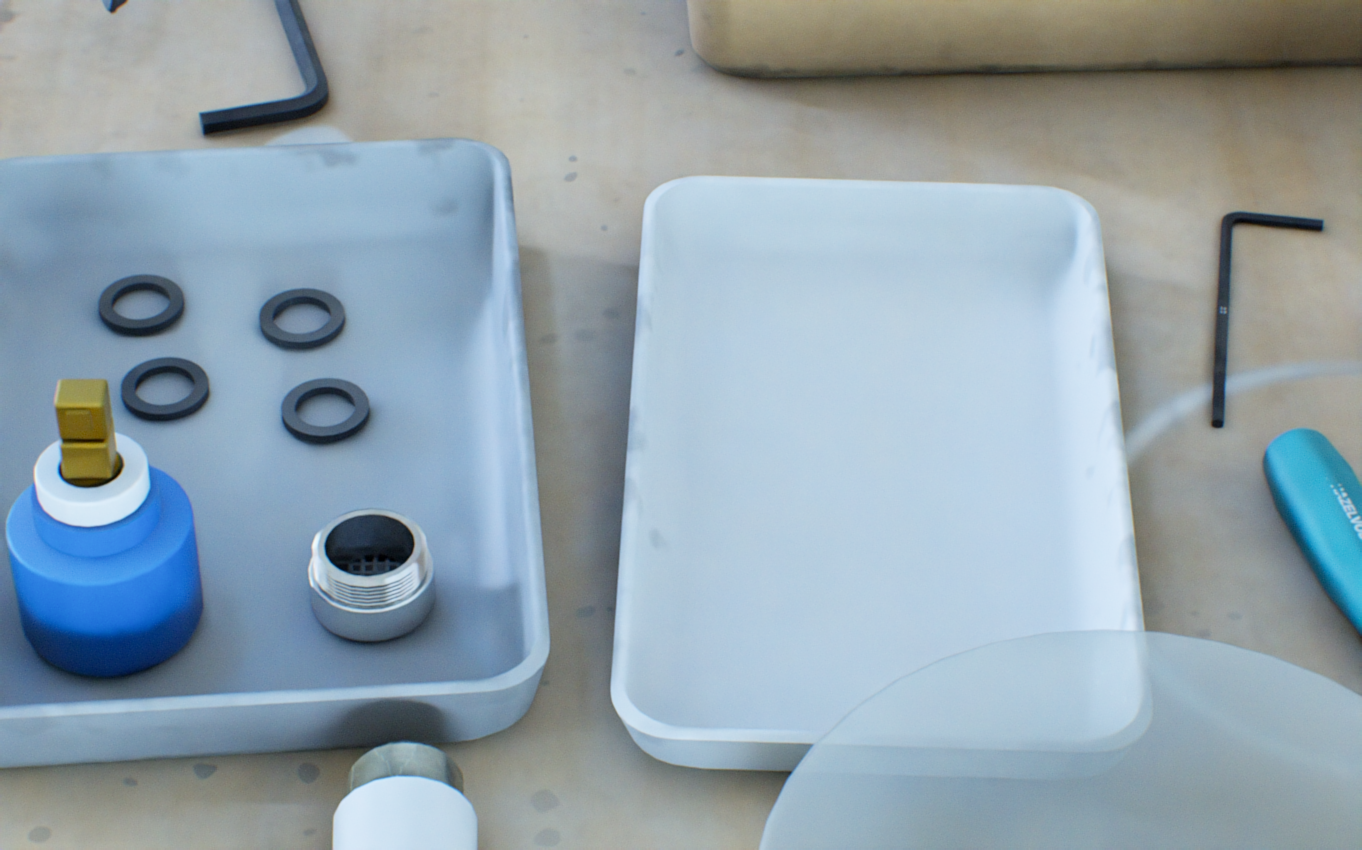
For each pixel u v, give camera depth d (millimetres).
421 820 544
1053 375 668
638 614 602
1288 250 706
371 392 662
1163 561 630
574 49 762
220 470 643
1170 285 696
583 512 639
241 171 695
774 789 583
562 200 717
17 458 645
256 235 699
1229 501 643
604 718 596
